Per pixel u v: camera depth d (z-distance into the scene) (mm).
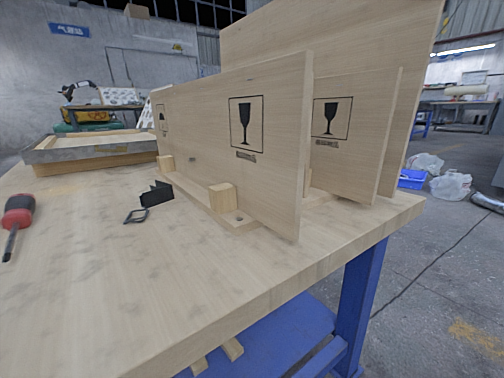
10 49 3960
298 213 227
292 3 412
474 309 744
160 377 153
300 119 191
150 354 145
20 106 4236
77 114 4343
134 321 168
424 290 824
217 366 464
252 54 528
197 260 234
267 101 219
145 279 209
